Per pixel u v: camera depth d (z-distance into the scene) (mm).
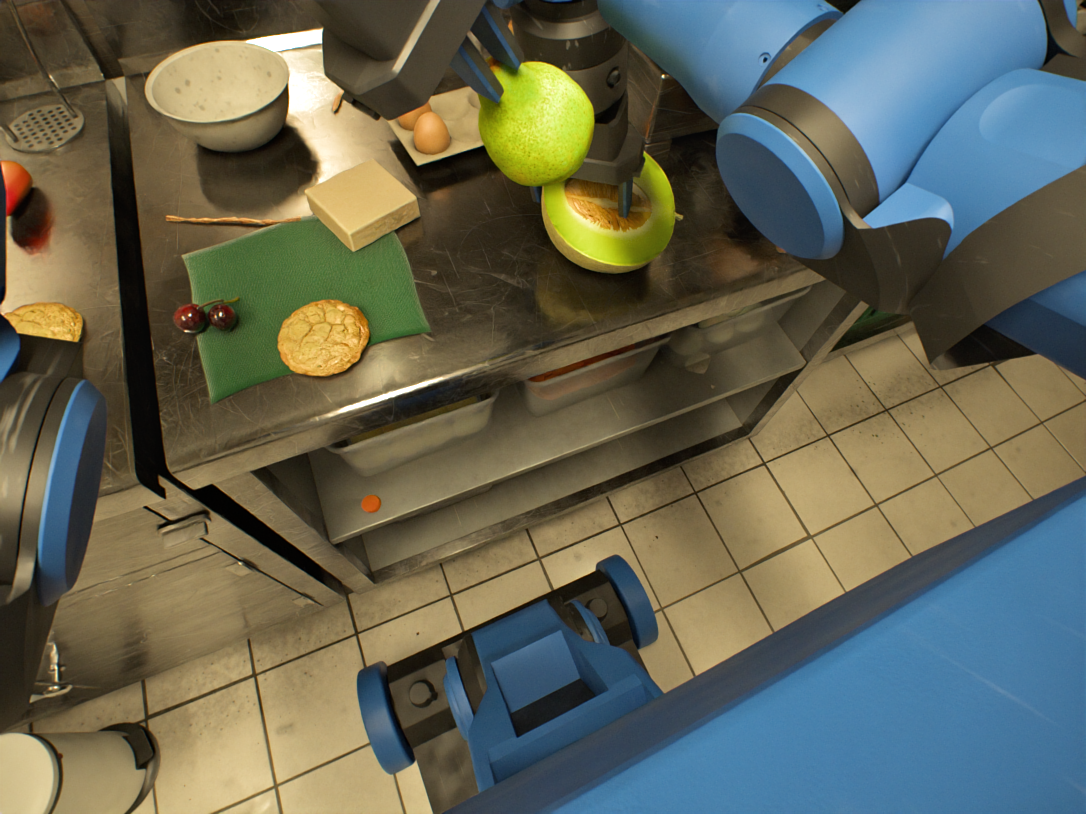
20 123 679
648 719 110
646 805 60
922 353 1734
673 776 62
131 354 552
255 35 779
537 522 1217
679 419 1351
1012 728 57
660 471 1284
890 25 210
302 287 591
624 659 495
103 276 581
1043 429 1630
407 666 1035
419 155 670
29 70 702
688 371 1040
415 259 622
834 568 1383
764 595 1339
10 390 168
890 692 65
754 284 648
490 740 446
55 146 664
